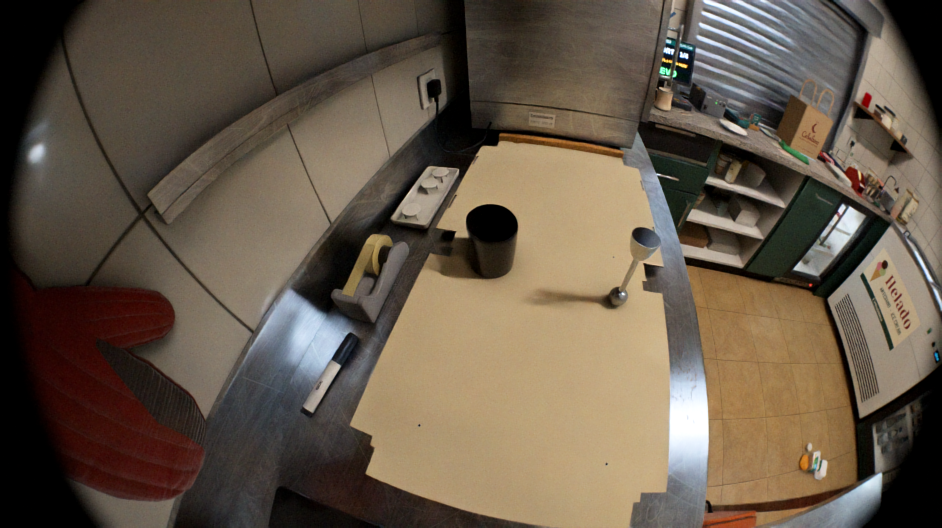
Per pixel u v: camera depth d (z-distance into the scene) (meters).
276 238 0.311
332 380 0.337
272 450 0.264
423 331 0.379
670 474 0.235
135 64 0.087
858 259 0.894
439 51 0.631
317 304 0.389
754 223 1.249
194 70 0.147
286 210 0.320
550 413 0.298
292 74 0.267
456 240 0.494
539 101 0.679
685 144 1.046
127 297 0.108
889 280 0.547
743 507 0.398
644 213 0.529
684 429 0.270
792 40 0.702
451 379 0.332
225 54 0.172
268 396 0.292
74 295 0.060
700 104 1.061
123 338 0.100
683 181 1.172
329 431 0.294
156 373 0.125
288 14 0.222
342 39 0.324
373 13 0.362
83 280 0.079
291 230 0.335
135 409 0.094
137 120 0.110
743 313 1.303
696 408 0.285
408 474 0.253
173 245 0.173
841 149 0.921
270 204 0.292
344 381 0.342
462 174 0.664
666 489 0.223
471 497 0.236
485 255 0.395
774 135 1.005
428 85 0.591
